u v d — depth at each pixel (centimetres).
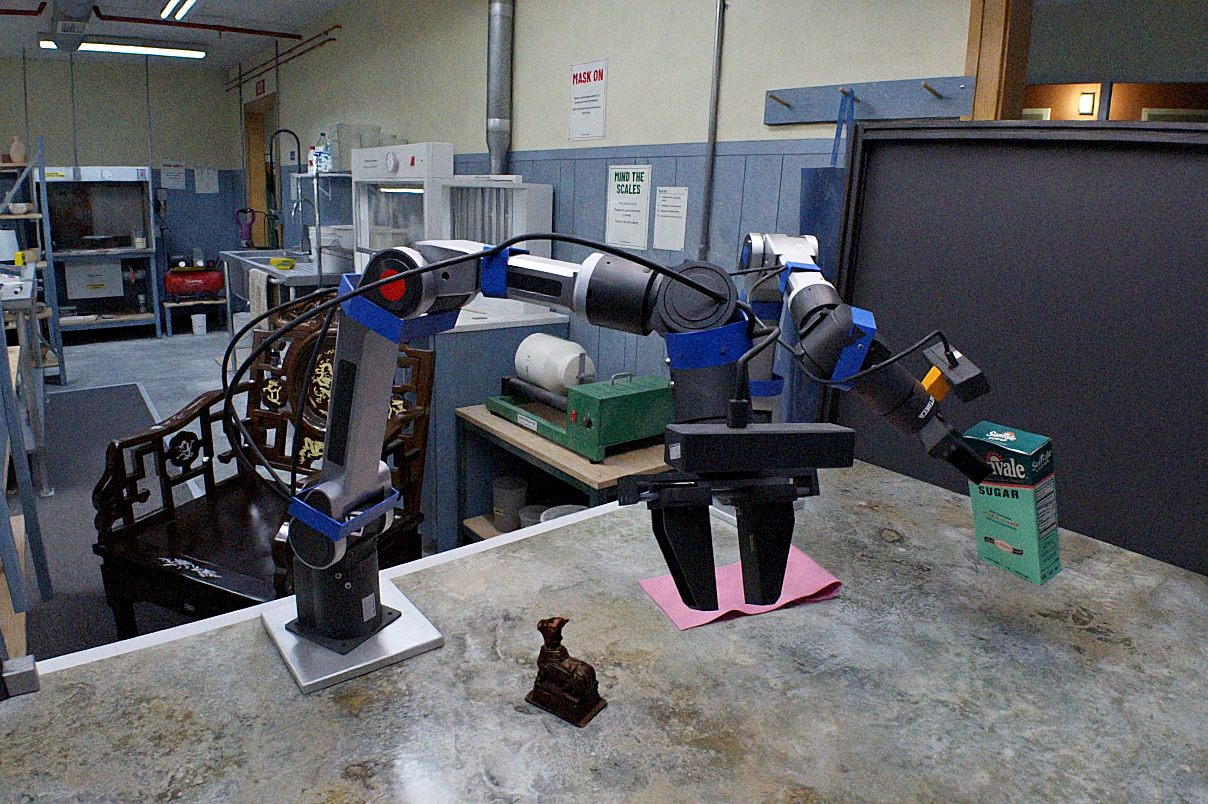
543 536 101.5
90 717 60.2
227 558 193.8
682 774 59.3
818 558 98.4
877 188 128.0
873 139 124.2
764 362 107.3
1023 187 108.2
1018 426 113.7
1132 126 92.4
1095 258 101.4
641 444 222.7
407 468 219.3
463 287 58.7
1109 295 100.5
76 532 266.1
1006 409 114.9
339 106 438.5
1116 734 63.1
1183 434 94.6
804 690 70.7
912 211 123.4
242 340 532.7
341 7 420.5
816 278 86.2
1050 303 107.4
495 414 246.5
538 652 75.4
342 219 455.7
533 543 99.3
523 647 76.1
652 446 221.3
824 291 80.9
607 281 54.1
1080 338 104.5
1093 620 83.2
